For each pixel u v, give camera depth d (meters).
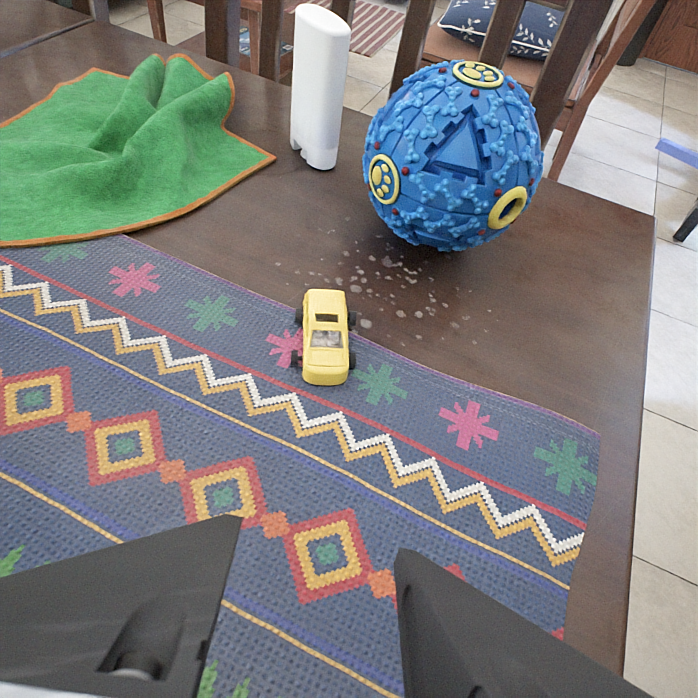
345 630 0.204
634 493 0.264
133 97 0.372
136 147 0.354
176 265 0.318
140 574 0.078
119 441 0.242
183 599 0.074
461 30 1.408
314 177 0.404
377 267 0.347
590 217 0.420
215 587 0.080
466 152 0.279
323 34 0.333
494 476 0.255
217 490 0.233
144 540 0.091
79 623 0.063
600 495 0.260
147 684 0.055
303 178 0.401
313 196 0.388
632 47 2.674
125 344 0.277
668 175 2.048
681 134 2.308
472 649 0.079
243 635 0.199
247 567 0.214
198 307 0.299
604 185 1.931
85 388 0.257
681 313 1.519
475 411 0.279
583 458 0.270
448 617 0.089
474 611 0.094
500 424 0.275
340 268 0.341
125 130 0.376
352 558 0.222
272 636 0.200
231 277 0.322
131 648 0.065
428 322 0.320
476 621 0.090
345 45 0.339
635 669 0.894
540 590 0.224
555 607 0.222
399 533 0.232
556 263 0.376
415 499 0.243
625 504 0.259
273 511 0.231
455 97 0.279
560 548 0.238
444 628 0.085
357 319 0.314
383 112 0.325
